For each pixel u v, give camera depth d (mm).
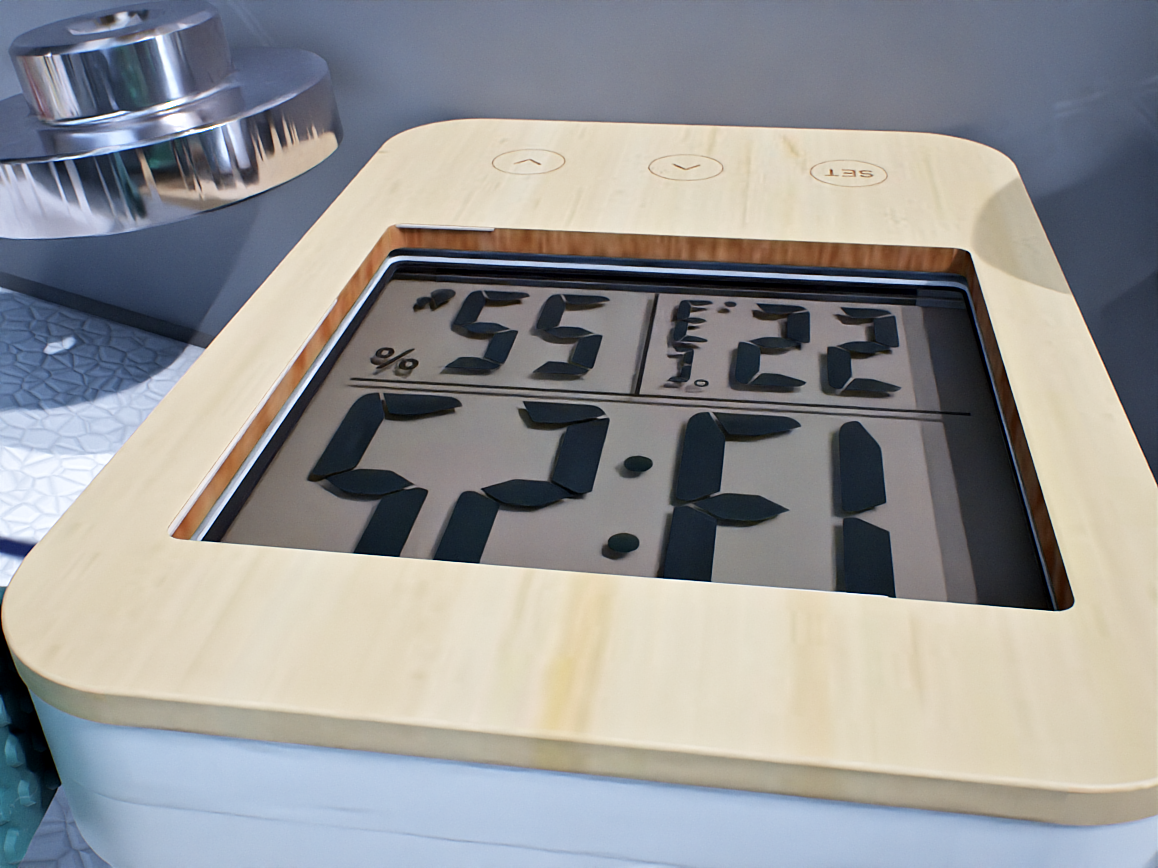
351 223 160
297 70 175
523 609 93
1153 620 91
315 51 196
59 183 153
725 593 95
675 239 155
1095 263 195
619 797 85
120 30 162
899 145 183
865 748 81
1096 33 177
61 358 209
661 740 82
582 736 82
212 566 99
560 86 193
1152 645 89
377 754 86
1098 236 193
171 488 108
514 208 164
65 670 88
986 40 180
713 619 92
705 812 84
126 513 105
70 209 154
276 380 125
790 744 81
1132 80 180
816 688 86
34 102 164
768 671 87
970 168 174
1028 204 162
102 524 104
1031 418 116
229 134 157
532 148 184
